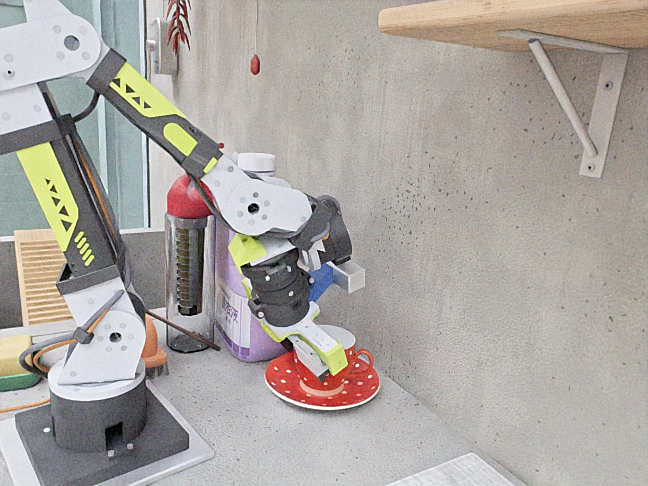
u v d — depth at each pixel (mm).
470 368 640
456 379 662
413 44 679
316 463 585
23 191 2537
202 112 1395
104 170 2680
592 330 500
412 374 736
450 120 634
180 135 489
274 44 1010
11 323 1322
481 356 623
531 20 341
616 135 465
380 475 574
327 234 558
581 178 497
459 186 631
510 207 570
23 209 2559
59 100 2502
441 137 650
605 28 350
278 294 583
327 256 582
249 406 680
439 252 670
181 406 670
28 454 546
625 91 456
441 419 683
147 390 656
